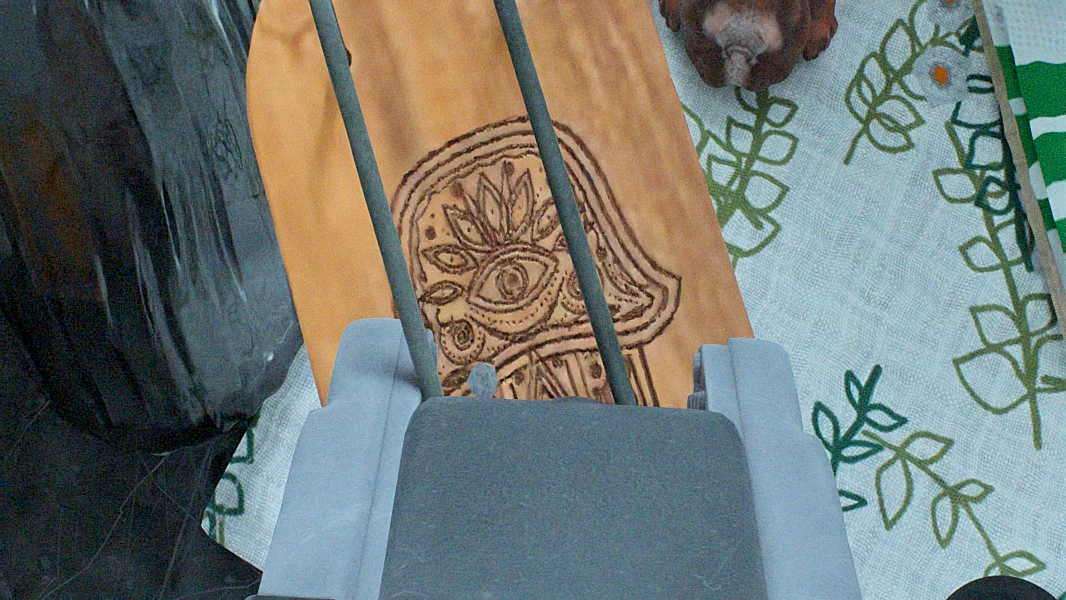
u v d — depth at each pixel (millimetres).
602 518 125
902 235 488
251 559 461
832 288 483
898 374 475
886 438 470
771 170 494
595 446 133
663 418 137
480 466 130
